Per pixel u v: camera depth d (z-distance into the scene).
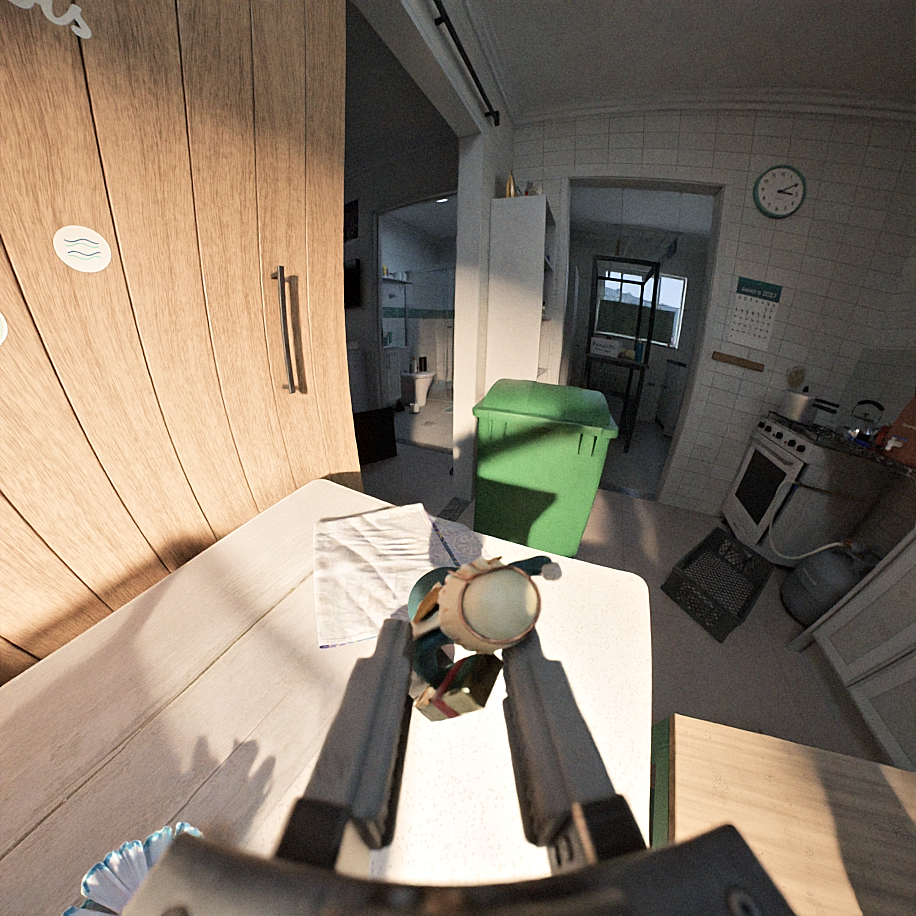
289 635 0.227
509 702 0.077
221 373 0.317
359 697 0.057
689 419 1.437
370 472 2.084
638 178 0.957
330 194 0.359
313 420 0.516
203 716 0.135
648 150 0.855
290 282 0.372
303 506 0.432
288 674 0.190
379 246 1.860
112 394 0.187
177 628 0.197
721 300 1.065
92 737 0.090
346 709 0.053
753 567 1.105
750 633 0.777
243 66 0.151
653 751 0.226
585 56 0.576
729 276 0.985
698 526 1.489
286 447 0.469
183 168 0.165
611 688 0.190
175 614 0.210
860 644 0.403
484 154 0.877
